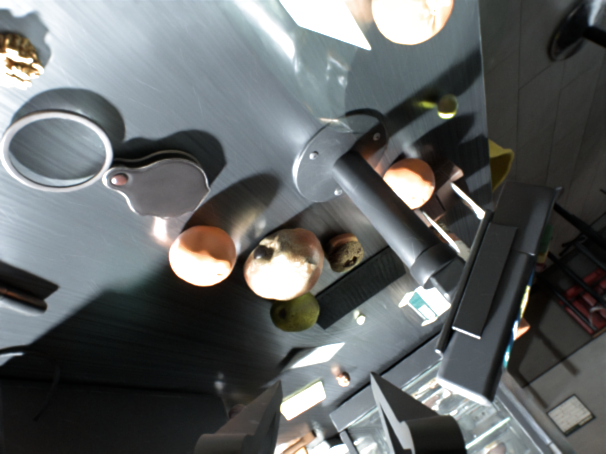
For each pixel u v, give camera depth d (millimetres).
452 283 326
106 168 305
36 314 367
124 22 252
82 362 477
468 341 282
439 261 333
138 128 305
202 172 345
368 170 405
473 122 518
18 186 292
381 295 790
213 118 330
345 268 564
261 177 404
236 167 379
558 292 5239
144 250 397
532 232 292
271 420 203
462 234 769
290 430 1211
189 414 639
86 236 352
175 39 273
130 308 450
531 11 1801
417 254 346
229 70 307
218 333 585
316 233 524
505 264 289
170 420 594
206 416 671
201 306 515
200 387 686
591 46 2233
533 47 1991
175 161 324
